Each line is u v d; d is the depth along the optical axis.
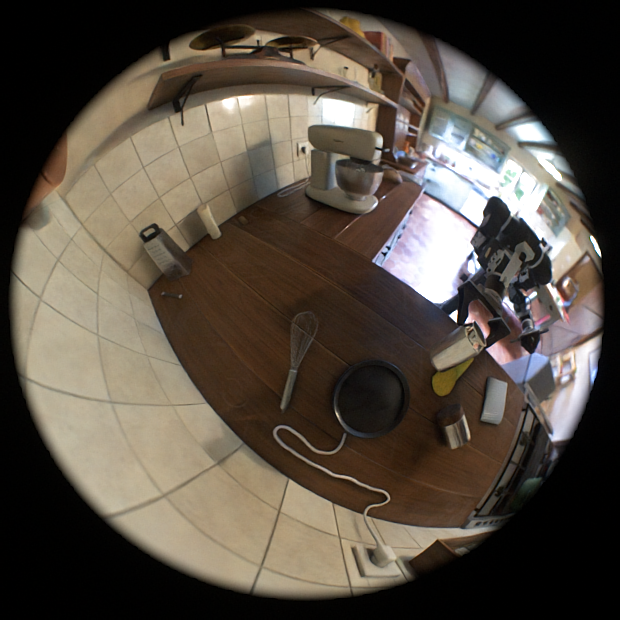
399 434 0.272
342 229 0.572
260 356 0.375
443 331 0.381
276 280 0.472
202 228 0.564
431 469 0.204
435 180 2.176
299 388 0.340
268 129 0.442
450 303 0.701
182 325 0.413
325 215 0.616
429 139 1.767
